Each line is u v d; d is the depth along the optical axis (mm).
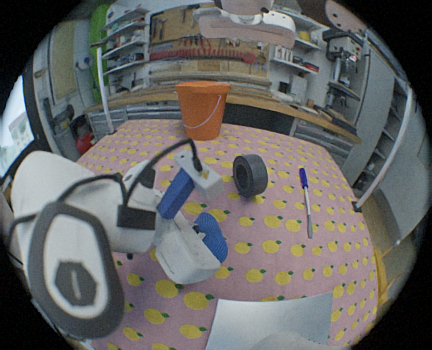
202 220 310
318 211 387
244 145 668
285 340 94
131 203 133
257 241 324
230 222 366
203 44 1038
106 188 117
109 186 124
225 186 463
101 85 526
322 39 543
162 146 635
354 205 381
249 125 1656
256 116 1554
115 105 962
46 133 846
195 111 554
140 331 131
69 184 74
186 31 923
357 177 1160
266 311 178
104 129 1231
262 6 74
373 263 178
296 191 456
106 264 63
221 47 1041
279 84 1210
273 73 1142
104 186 117
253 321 163
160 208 188
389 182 929
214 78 1110
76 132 1200
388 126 662
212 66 1221
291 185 478
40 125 682
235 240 327
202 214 338
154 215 152
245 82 1058
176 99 884
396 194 717
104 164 526
